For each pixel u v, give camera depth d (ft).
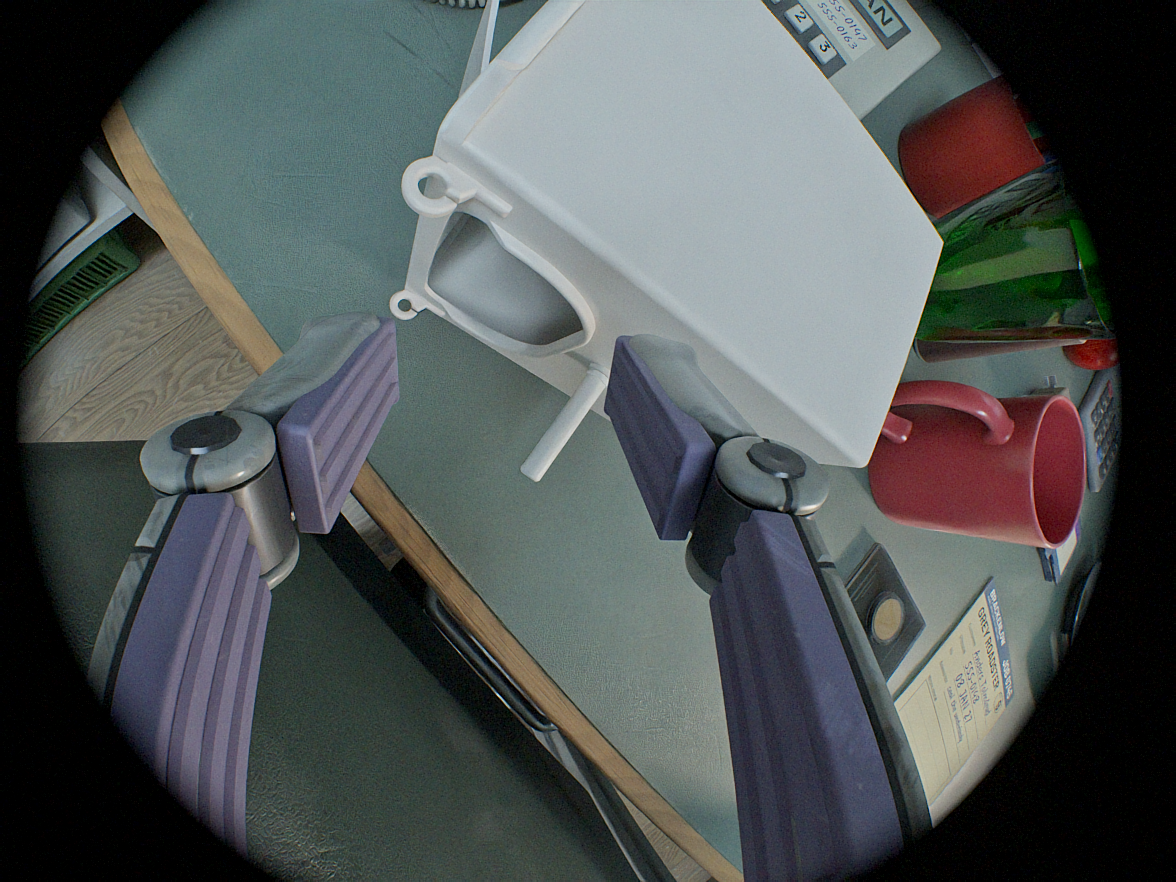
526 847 0.540
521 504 0.715
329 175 0.642
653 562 0.783
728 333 0.354
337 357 0.198
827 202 0.399
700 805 0.799
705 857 0.807
